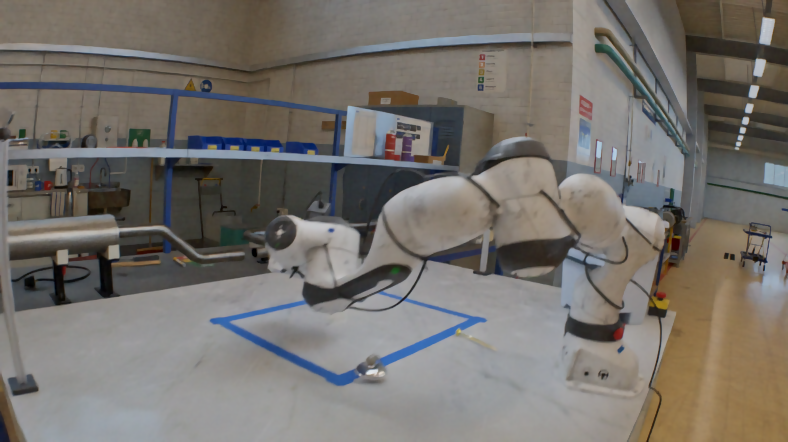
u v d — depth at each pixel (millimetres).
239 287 1499
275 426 722
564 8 3521
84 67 4330
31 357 761
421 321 1332
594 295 925
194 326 1113
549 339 1238
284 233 888
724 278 6897
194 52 5455
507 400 879
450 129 4098
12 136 3687
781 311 4773
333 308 898
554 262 679
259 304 1350
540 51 3717
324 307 894
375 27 4786
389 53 4700
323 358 1023
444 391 909
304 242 895
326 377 929
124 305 1181
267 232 902
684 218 7907
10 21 3376
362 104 4972
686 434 2155
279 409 780
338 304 887
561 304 1581
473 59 4122
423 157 3466
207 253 1737
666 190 9374
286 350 1043
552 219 678
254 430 700
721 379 2858
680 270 7380
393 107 4070
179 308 1227
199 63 5495
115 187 4931
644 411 1589
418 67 4498
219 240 5076
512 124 3958
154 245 5549
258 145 2359
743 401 2460
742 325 4198
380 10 4726
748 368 3016
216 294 1396
